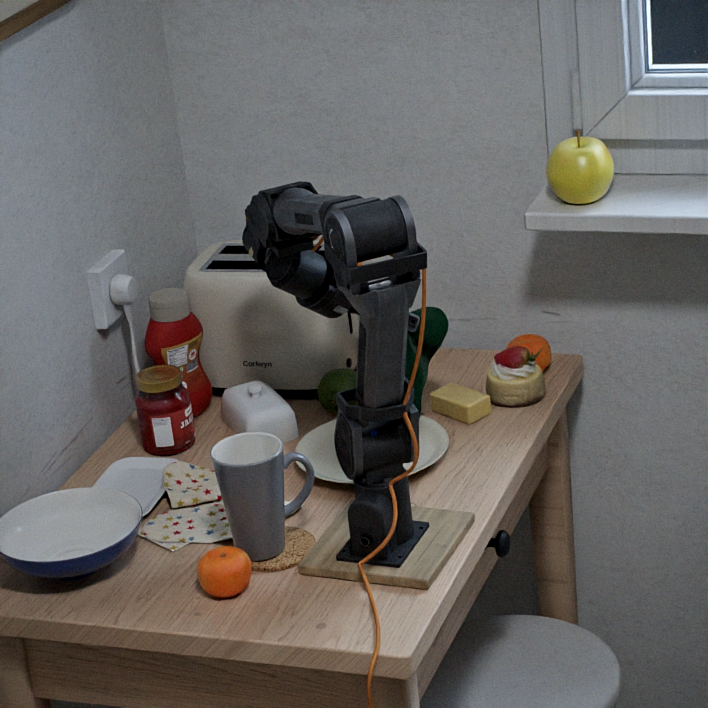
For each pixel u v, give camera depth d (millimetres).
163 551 2417
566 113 2696
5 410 2491
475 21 2686
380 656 2159
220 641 2227
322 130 2833
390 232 2128
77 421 2666
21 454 2533
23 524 2437
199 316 2757
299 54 2795
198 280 2740
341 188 2861
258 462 2291
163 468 2606
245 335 2745
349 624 2220
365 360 2197
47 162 2559
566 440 2831
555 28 2652
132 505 2422
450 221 2823
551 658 2656
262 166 2890
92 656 2355
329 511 2463
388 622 2215
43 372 2575
